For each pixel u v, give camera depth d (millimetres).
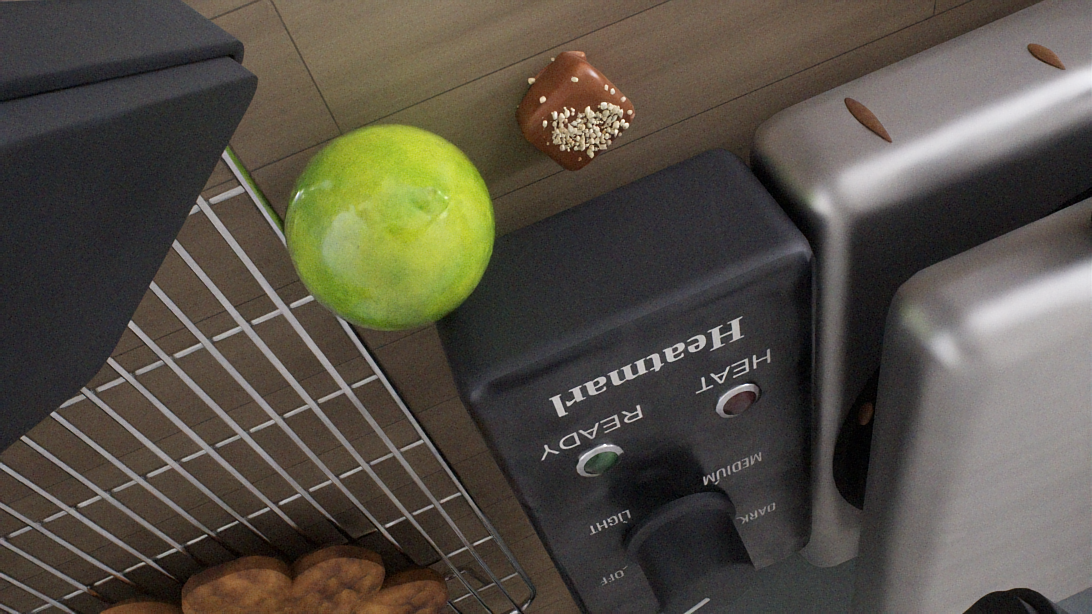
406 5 220
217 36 56
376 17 220
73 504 289
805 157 247
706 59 264
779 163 254
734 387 263
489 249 225
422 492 378
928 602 318
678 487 298
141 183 51
